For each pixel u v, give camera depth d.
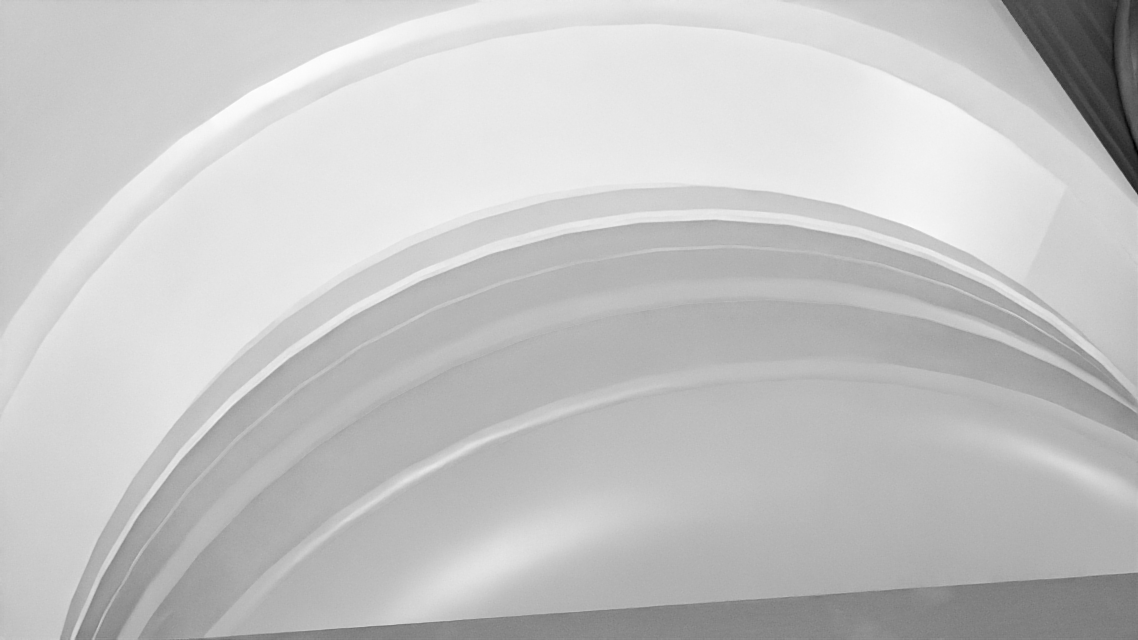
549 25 0.107
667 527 0.084
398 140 0.106
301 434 0.092
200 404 0.100
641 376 0.086
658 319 0.090
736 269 0.094
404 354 0.093
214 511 0.093
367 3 0.108
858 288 0.094
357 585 0.085
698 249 0.095
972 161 0.110
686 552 0.085
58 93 0.117
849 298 0.093
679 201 0.099
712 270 0.094
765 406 0.086
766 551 0.085
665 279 0.093
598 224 0.098
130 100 0.112
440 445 0.086
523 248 0.097
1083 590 0.062
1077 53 0.428
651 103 0.106
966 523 0.086
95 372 0.107
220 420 0.098
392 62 0.106
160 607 0.091
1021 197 0.110
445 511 0.085
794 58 0.108
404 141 0.106
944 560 0.086
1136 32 0.415
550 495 0.085
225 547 0.090
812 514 0.085
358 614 0.085
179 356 0.106
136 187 0.107
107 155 0.109
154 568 0.094
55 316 0.108
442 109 0.106
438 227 0.104
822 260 0.095
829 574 0.085
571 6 0.107
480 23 0.106
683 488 0.085
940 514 0.086
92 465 0.107
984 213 0.109
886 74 0.109
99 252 0.107
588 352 0.088
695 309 0.090
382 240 0.105
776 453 0.085
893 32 0.109
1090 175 0.112
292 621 0.085
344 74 0.106
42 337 0.108
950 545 0.086
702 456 0.085
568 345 0.089
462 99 0.106
